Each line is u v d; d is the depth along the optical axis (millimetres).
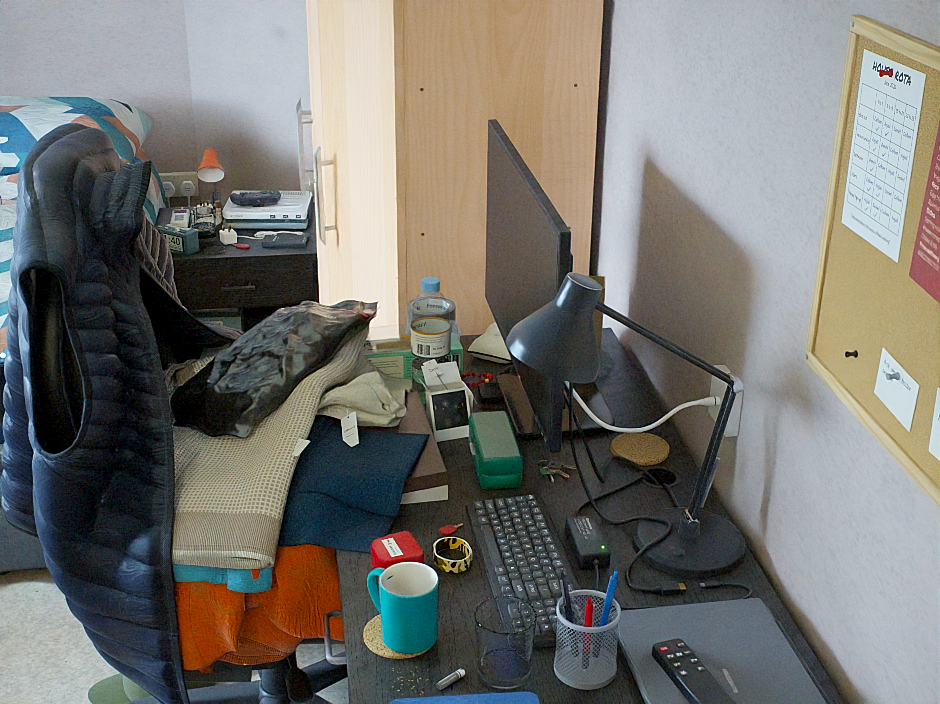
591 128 2649
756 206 1835
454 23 2514
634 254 2495
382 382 2154
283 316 2307
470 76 2564
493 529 1905
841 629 1624
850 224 1504
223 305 3882
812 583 1709
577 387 2341
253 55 4255
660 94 2267
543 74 2585
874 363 1464
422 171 2635
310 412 2041
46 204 1875
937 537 1365
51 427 1958
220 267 3828
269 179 4417
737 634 1668
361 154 2751
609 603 1602
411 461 1996
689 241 2150
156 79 4471
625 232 2553
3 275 3068
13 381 2112
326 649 1819
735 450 1981
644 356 2465
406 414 2160
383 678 1615
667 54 2213
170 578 1894
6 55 4362
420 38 2517
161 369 1963
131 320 1963
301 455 2007
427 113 2584
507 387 2339
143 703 2492
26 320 1876
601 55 2663
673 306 2260
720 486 2062
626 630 1674
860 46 1455
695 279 2129
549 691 1595
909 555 1431
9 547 2963
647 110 2352
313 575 1921
